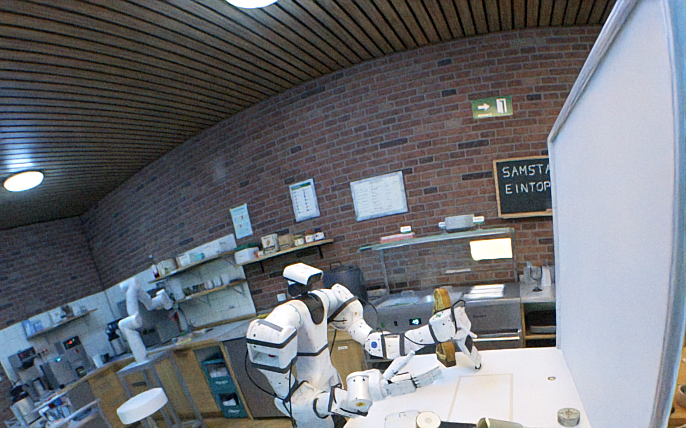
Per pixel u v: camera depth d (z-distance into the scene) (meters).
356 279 2.499
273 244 2.720
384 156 2.356
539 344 2.867
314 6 1.180
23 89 0.755
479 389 1.404
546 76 1.839
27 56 0.593
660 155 0.382
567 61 1.745
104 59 0.923
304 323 1.131
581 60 1.719
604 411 0.892
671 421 1.076
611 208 0.649
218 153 2.441
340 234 2.764
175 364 2.807
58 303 2.859
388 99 2.095
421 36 1.703
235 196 2.664
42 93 0.870
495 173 2.293
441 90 2.015
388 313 2.373
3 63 0.530
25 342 2.511
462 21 1.556
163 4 0.777
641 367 0.595
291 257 2.936
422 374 1.004
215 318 3.422
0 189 1.411
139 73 1.185
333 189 2.550
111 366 3.266
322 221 2.716
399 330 2.450
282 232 2.815
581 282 1.063
